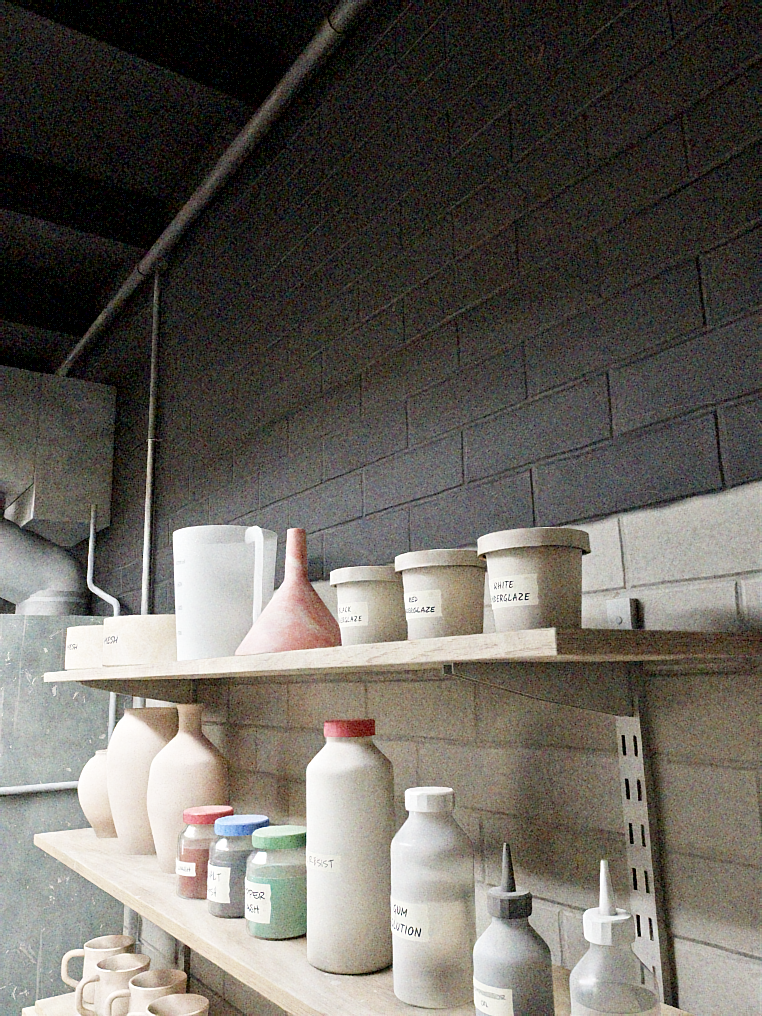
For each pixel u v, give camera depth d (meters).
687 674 0.703
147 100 1.729
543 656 0.511
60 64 1.624
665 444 0.746
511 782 0.863
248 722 1.389
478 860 0.892
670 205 0.769
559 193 0.895
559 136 0.904
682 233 0.755
